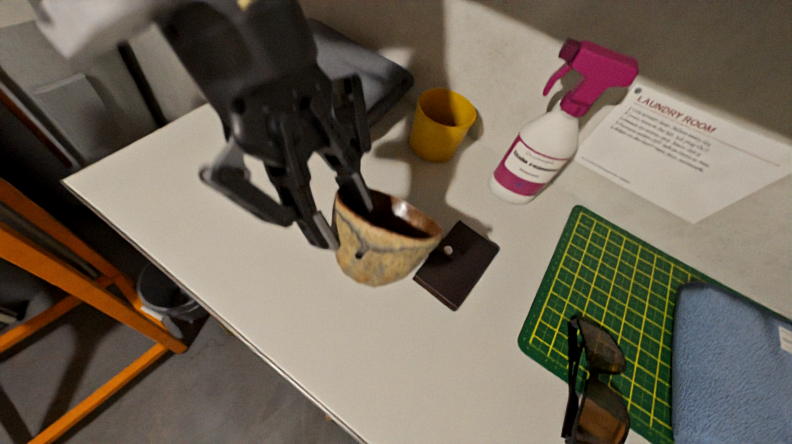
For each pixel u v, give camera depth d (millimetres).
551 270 487
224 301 397
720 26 364
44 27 149
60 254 1170
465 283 436
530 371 405
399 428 352
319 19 661
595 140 505
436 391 377
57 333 1134
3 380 1050
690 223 506
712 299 452
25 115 971
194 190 476
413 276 453
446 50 552
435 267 442
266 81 173
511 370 402
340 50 568
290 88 206
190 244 430
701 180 460
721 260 517
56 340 1123
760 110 388
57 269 588
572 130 433
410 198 526
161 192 466
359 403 359
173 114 1444
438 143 535
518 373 401
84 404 933
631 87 439
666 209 510
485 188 562
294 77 207
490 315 438
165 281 1193
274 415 1093
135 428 1025
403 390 373
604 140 497
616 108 462
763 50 359
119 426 1023
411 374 383
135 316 828
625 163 501
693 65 394
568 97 409
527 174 492
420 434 352
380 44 618
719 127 414
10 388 1041
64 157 1107
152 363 1124
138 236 426
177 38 163
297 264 437
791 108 375
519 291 464
